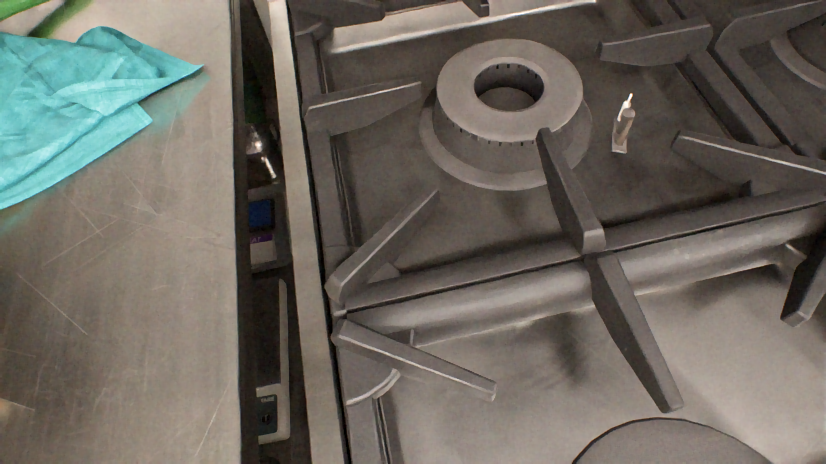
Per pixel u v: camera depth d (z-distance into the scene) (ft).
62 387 1.181
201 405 1.136
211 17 1.905
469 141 1.470
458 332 1.141
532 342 1.251
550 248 1.175
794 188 1.222
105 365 1.203
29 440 1.122
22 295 1.321
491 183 1.503
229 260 1.332
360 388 1.051
